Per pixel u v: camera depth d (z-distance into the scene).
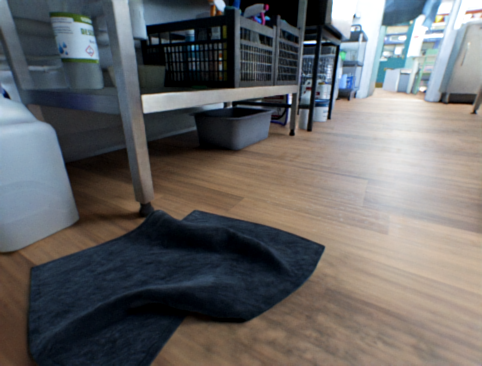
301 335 0.302
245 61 0.782
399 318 0.325
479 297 0.360
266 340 0.296
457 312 0.336
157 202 0.622
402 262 0.425
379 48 4.208
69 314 0.321
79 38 0.598
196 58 0.796
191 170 0.838
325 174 0.814
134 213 0.571
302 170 0.847
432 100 3.645
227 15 0.698
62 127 0.877
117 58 0.434
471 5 7.146
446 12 7.470
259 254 0.414
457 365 0.275
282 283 0.374
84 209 0.585
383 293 0.363
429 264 0.421
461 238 0.491
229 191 0.687
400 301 0.350
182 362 0.272
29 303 0.342
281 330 0.308
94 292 0.353
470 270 0.410
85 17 0.600
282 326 0.313
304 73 2.478
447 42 3.377
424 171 0.849
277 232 0.498
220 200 0.636
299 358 0.277
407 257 0.437
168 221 0.463
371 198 0.653
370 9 3.662
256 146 1.136
